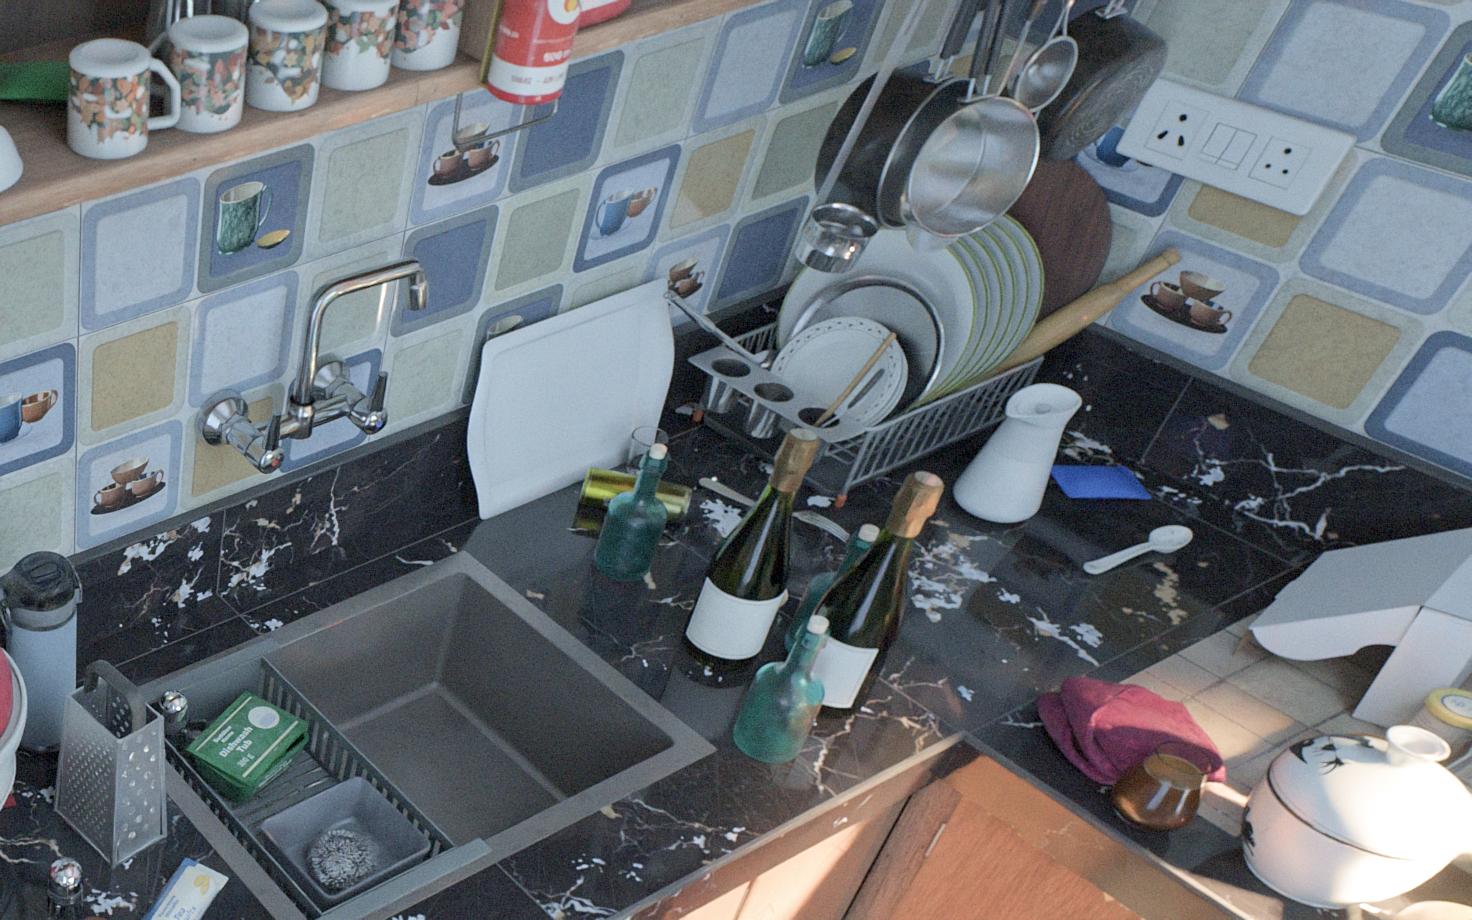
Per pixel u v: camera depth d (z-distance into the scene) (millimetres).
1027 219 2240
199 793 1912
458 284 1990
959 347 2126
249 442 1841
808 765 1844
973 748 1875
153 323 1760
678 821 1781
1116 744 1805
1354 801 1605
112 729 1756
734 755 1856
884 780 1835
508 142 1884
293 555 2120
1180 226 2145
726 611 1904
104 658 1990
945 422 2345
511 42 1370
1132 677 1948
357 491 2109
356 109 1386
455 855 1739
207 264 1750
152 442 1873
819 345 2240
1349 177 1985
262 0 1357
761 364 2280
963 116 1838
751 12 1970
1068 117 1907
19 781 1834
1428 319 1969
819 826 1819
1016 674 1954
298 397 1862
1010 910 1941
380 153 1789
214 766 1881
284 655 2018
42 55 1463
